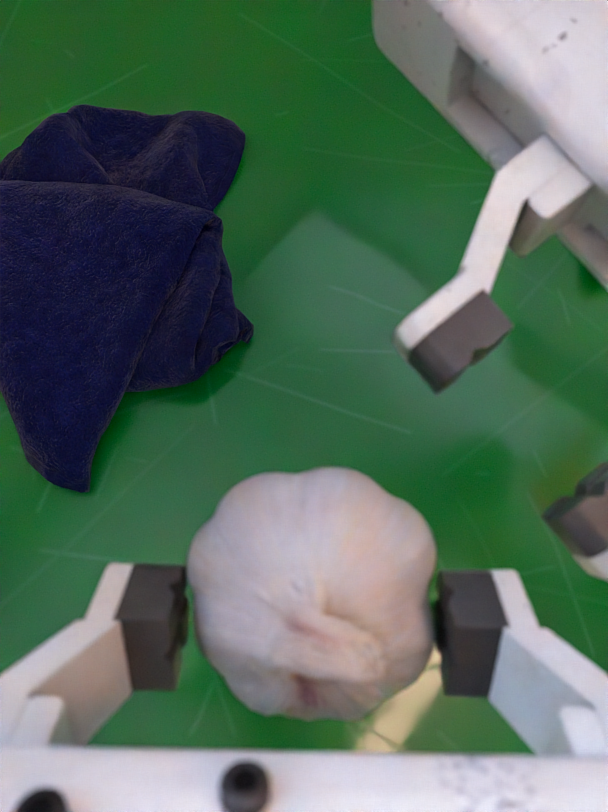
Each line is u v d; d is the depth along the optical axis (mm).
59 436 437
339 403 483
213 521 128
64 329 452
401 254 523
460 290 128
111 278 459
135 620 116
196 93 562
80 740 113
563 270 524
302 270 515
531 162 129
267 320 501
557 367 499
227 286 474
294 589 111
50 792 75
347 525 116
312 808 77
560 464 476
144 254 457
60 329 452
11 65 564
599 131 121
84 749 85
